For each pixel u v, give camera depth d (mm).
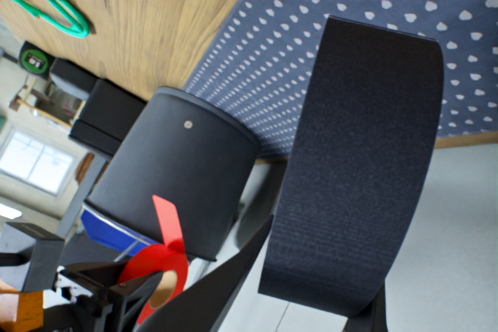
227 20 351
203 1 342
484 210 330
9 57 6341
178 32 430
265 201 815
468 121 326
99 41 597
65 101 6747
